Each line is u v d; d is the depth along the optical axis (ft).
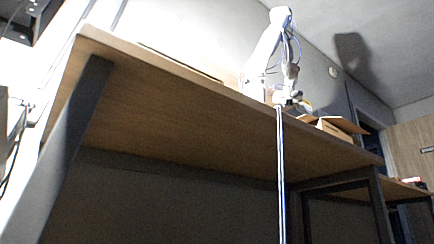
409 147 10.844
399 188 5.464
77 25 3.352
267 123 2.402
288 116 2.465
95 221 2.760
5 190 2.359
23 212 1.010
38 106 2.659
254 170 4.014
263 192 4.752
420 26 8.723
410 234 9.731
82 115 1.291
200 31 5.165
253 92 3.050
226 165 3.693
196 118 2.254
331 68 9.505
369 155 3.618
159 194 3.362
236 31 6.103
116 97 1.887
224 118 2.273
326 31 8.781
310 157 3.467
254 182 4.409
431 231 9.210
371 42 9.360
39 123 2.727
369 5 7.854
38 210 1.044
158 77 1.677
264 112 2.211
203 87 1.808
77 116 1.273
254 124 2.413
